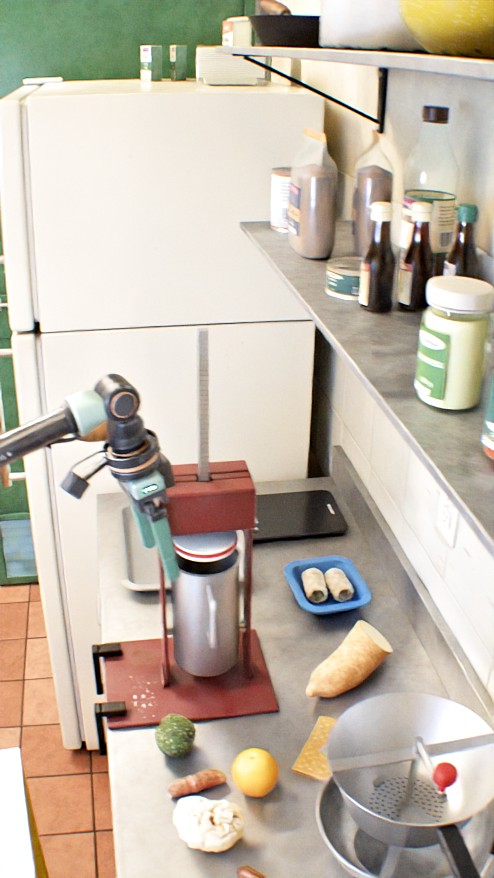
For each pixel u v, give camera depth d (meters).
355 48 0.877
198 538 1.197
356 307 1.115
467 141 1.153
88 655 2.103
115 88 1.746
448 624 1.337
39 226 1.635
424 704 1.048
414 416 0.804
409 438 0.767
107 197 1.637
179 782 1.102
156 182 1.642
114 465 0.979
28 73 2.282
